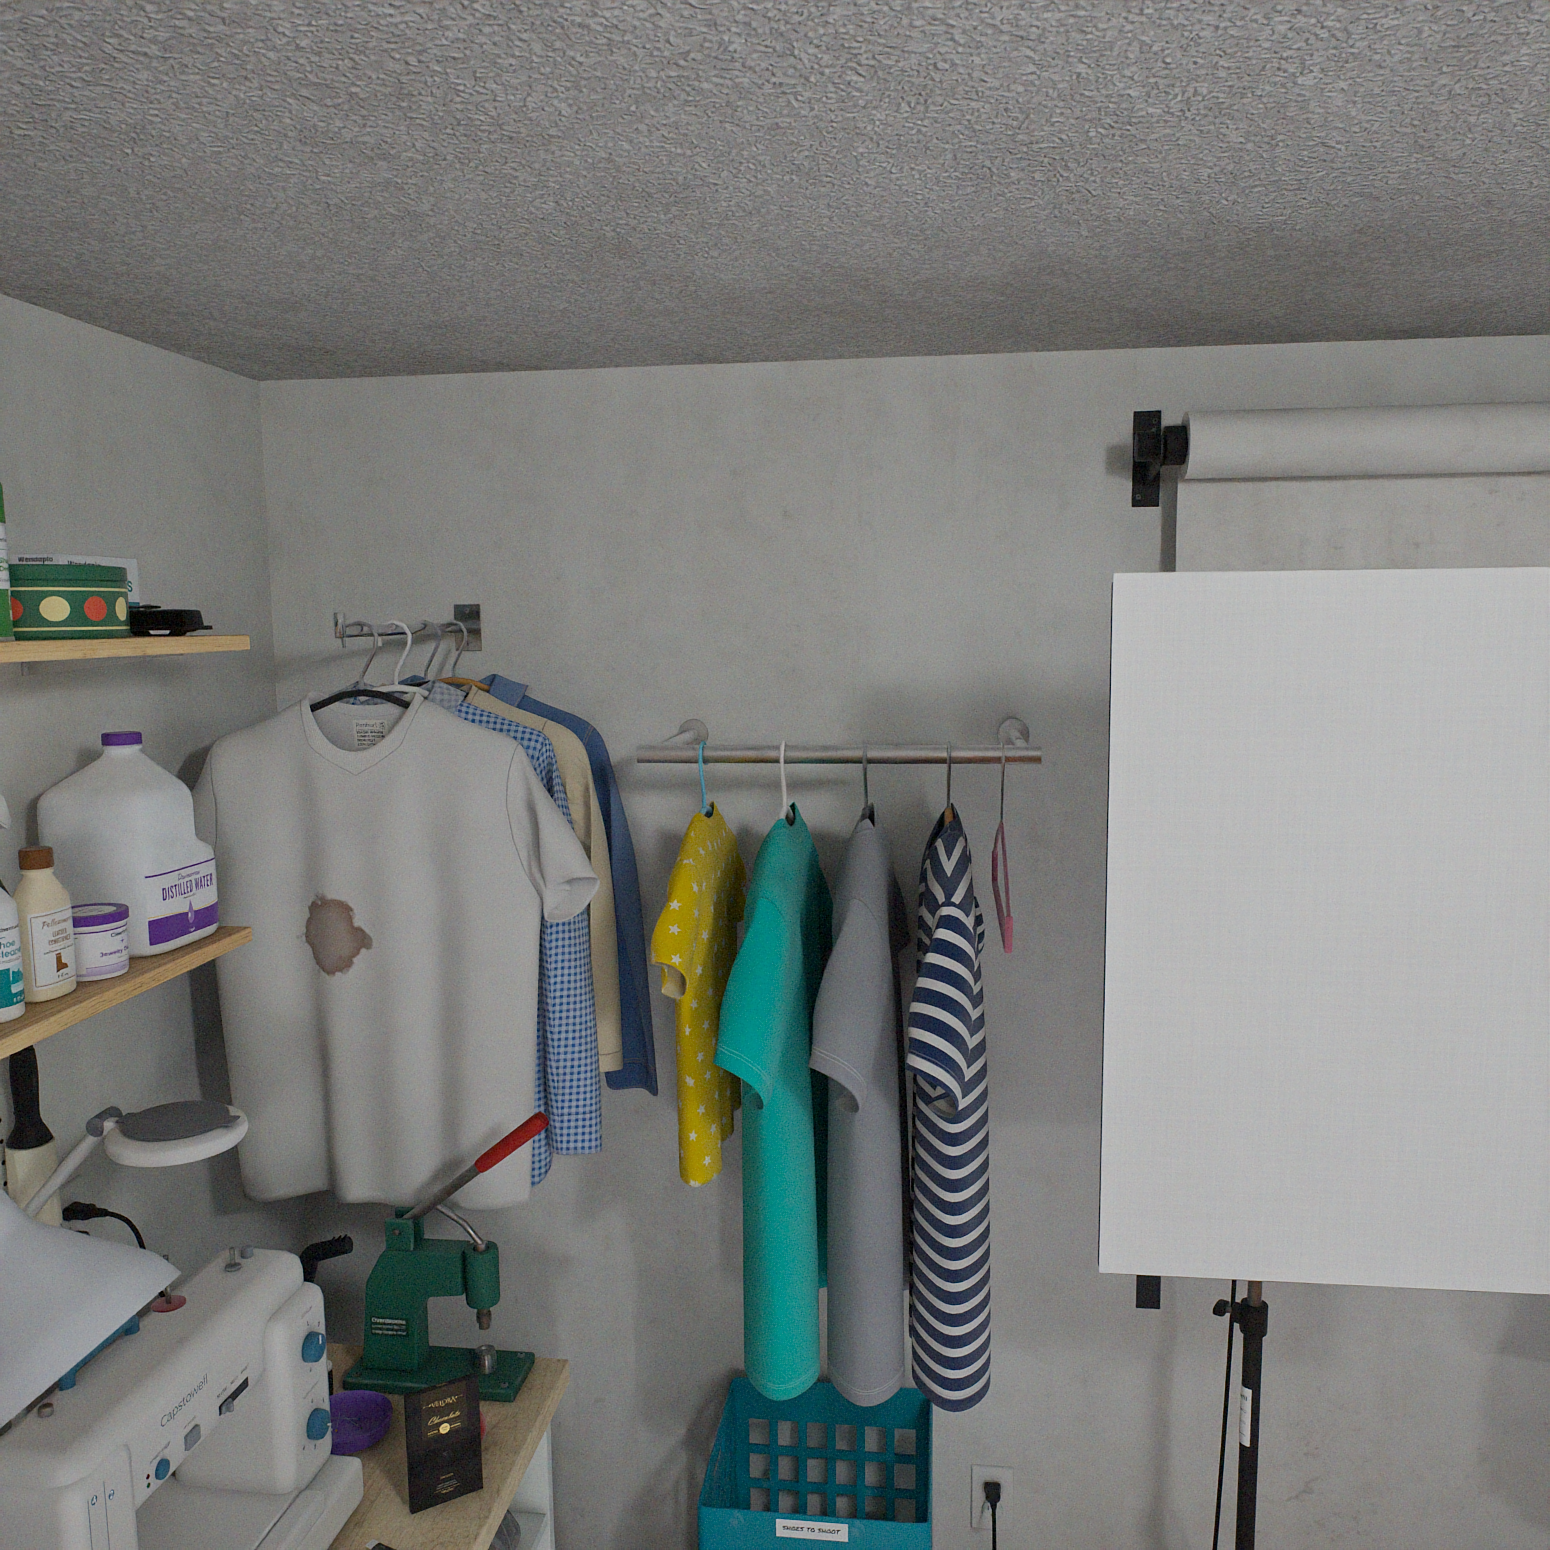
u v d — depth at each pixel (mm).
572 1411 2269
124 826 1504
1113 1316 2123
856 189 1201
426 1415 1400
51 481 1627
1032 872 2055
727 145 1085
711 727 2094
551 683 2120
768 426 2026
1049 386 1965
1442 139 1085
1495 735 1220
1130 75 951
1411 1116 1272
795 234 1342
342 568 2143
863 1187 1600
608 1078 2122
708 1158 1708
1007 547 2001
